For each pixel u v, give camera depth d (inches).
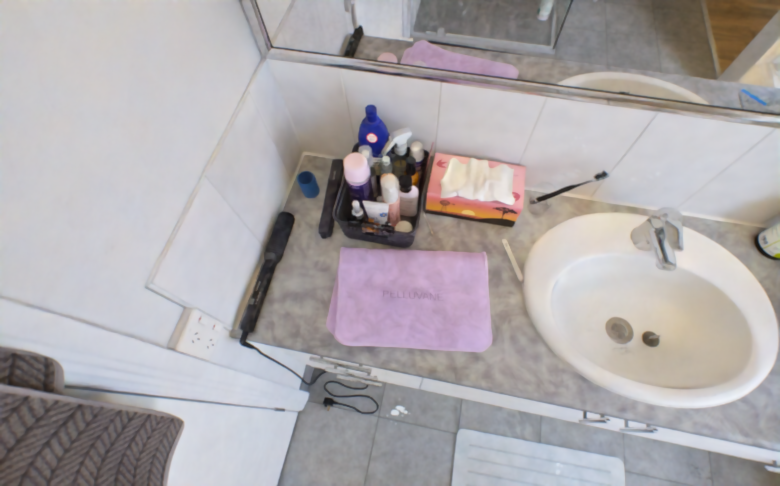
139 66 19.43
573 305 37.95
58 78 15.70
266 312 33.62
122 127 19.07
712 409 29.99
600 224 36.42
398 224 35.26
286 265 35.53
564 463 54.37
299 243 36.50
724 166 31.23
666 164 32.30
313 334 32.76
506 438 55.72
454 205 35.56
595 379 30.64
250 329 32.09
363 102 32.82
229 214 29.22
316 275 35.08
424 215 37.54
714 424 29.53
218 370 30.92
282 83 32.71
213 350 29.28
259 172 32.64
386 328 32.39
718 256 34.91
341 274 34.19
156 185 21.93
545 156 34.34
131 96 19.27
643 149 31.32
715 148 29.77
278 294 34.32
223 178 27.64
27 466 14.66
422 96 30.93
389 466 54.62
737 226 36.92
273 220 36.92
